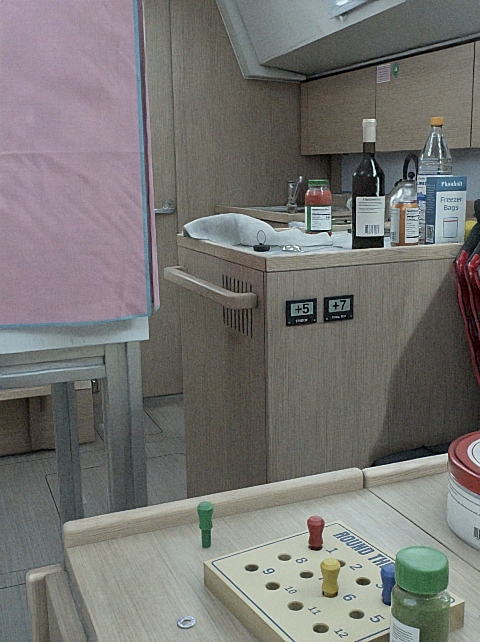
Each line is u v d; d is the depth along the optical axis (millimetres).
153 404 3569
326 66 3345
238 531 809
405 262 1672
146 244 942
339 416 1681
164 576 723
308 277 1587
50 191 880
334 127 3367
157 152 3438
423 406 1765
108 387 985
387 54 2966
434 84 2676
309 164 3734
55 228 889
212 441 1991
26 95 856
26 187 877
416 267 1685
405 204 1734
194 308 2028
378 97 3016
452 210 1766
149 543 786
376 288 1656
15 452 2953
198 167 3522
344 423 1690
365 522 823
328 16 2677
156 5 3316
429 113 2718
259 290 1594
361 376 1684
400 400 1736
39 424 2910
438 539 783
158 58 3362
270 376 1597
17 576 2083
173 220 3526
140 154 918
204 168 3534
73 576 738
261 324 1602
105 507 2496
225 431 1886
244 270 1663
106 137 888
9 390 2793
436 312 1729
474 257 1551
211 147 3528
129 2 881
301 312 1590
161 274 3552
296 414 1638
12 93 854
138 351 991
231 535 800
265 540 788
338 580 666
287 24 3039
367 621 605
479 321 1532
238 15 3382
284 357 1601
